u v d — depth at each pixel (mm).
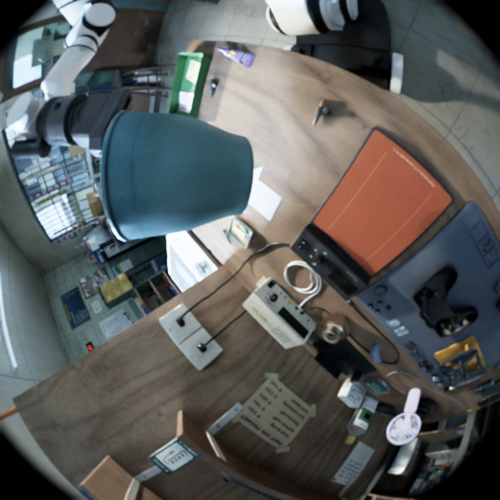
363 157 222
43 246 1861
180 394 348
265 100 288
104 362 322
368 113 190
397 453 224
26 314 1074
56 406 161
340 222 294
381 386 344
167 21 968
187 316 455
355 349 382
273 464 252
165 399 326
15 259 1233
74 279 2381
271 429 334
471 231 132
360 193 249
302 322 435
